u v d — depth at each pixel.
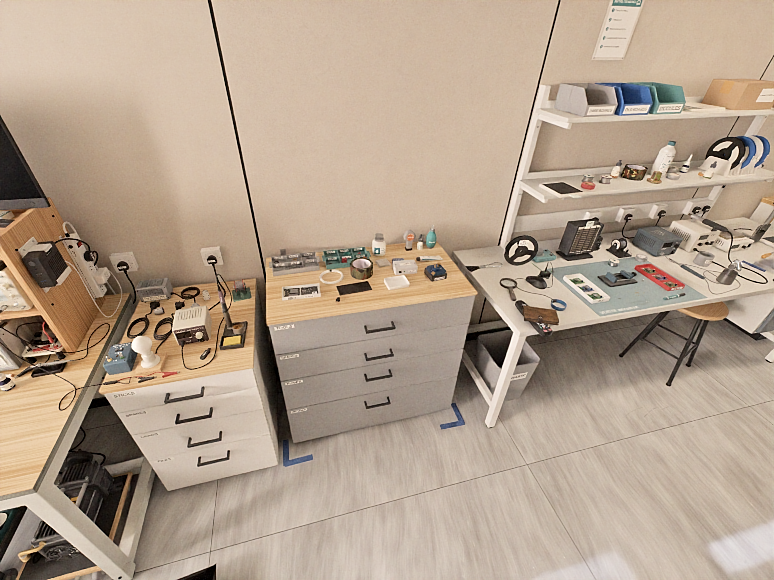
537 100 1.677
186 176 1.493
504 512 1.663
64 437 1.146
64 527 1.125
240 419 1.516
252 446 1.641
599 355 2.486
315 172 1.618
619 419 2.080
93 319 1.524
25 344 1.304
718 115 1.675
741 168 1.972
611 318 1.639
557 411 2.110
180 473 1.618
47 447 1.079
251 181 1.570
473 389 2.220
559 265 1.971
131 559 1.429
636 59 1.704
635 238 2.166
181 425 1.447
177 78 1.303
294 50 1.343
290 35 1.315
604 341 2.600
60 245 1.377
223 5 1.224
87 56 1.211
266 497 1.686
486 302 2.397
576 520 1.646
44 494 1.032
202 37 1.257
